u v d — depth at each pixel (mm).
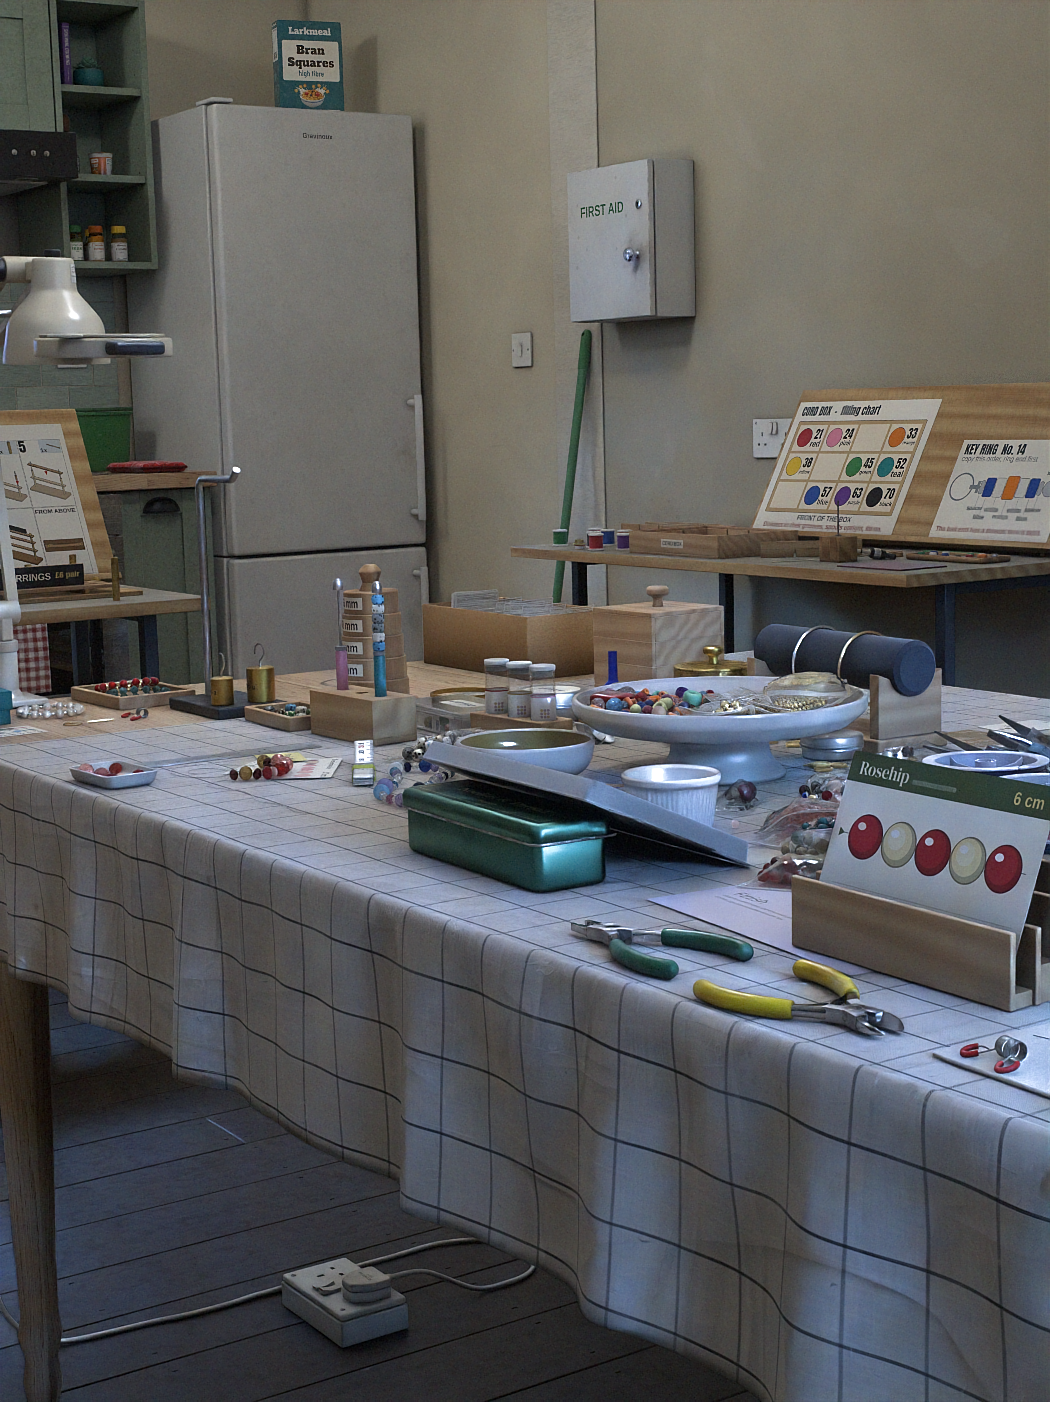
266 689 2170
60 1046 3603
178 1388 2325
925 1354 950
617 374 5158
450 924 1262
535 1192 1213
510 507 5611
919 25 4209
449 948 1259
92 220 5932
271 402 5600
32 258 2123
